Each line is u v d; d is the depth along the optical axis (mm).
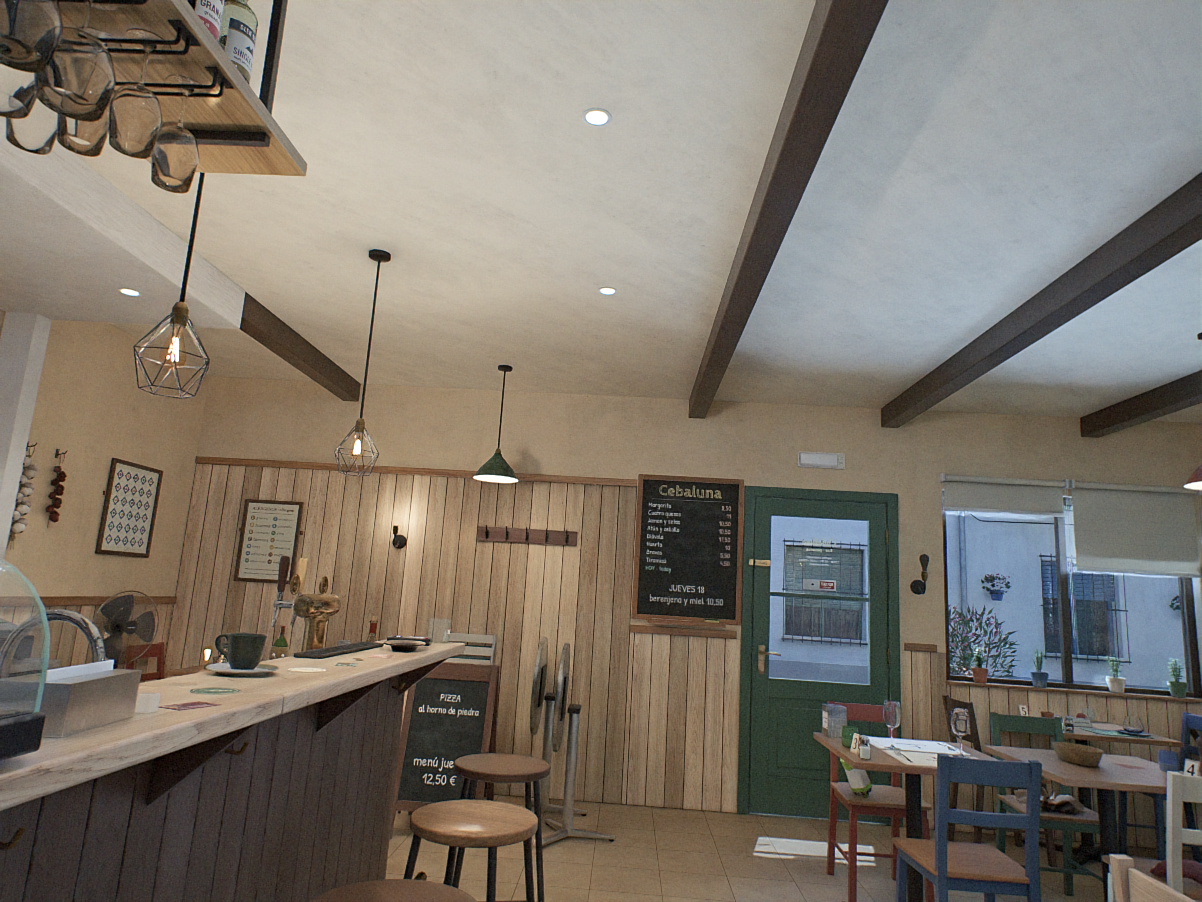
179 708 1314
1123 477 5333
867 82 2132
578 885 3630
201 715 1267
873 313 3764
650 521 5403
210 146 1709
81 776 974
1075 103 2172
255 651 1810
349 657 2358
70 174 2746
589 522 5434
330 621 5385
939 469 5397
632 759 5131
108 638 4412
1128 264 2803
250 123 1612
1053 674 10399
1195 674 5147
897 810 3677
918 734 5084
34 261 3233
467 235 3197
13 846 1127
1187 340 3878
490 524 5463
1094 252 3001
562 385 5407
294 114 2442
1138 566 5203
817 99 1997
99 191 2892
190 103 1558
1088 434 5310
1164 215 2614
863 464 5426
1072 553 10677
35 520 4164
